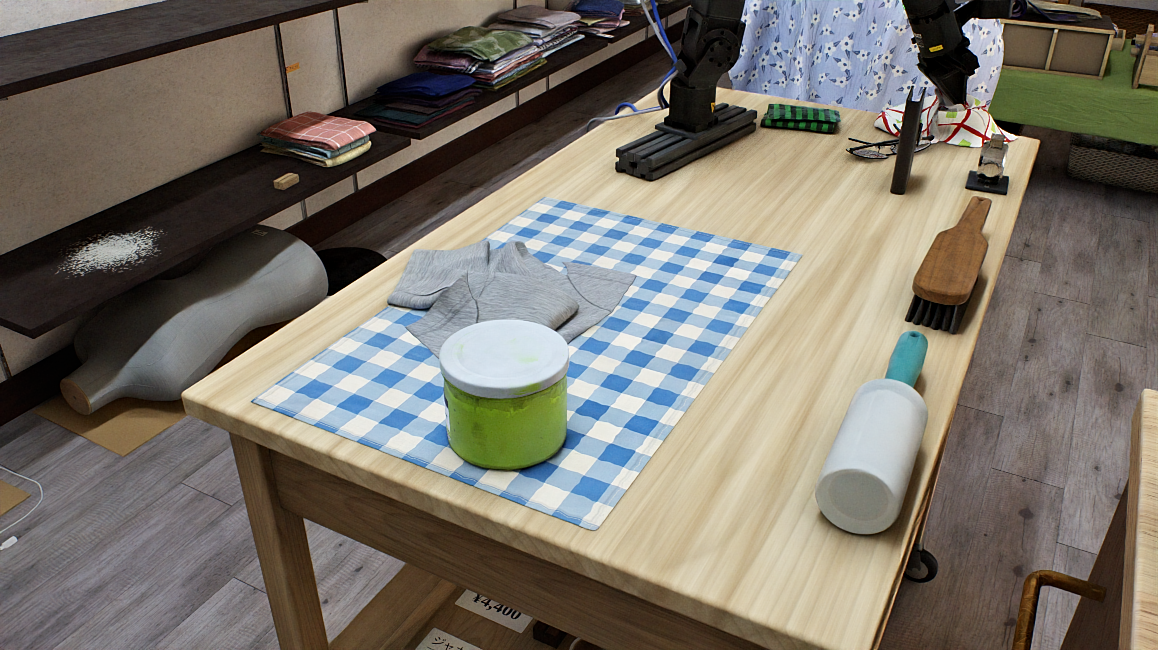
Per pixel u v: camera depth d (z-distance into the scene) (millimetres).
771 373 825
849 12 1676
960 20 1264
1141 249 2960
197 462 2045
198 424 2163
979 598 1715
